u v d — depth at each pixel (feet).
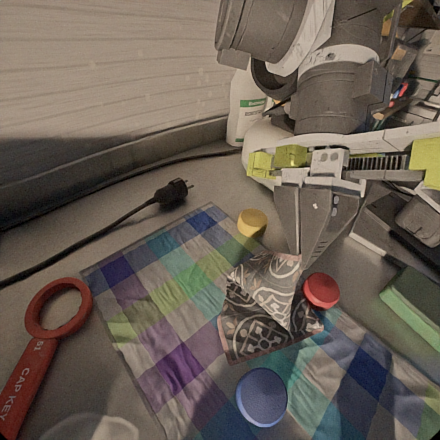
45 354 0.583
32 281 0.788
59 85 0.921
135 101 1.239
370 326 0.756
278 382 0.561
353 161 0.449
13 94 0.827
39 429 0.491
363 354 0.679
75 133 1.104
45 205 1.116
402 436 0.524
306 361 0.662
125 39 0.992
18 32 0.738
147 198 1.218
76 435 0.490
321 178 0.417
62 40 0.834
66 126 1.050
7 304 0.711
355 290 0.873
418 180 0.310
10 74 0.787
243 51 0.416
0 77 0.773
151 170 1.426
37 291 0.761
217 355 0.668
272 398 0.528
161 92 1.319
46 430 0.491
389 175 0.340
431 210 0.936
